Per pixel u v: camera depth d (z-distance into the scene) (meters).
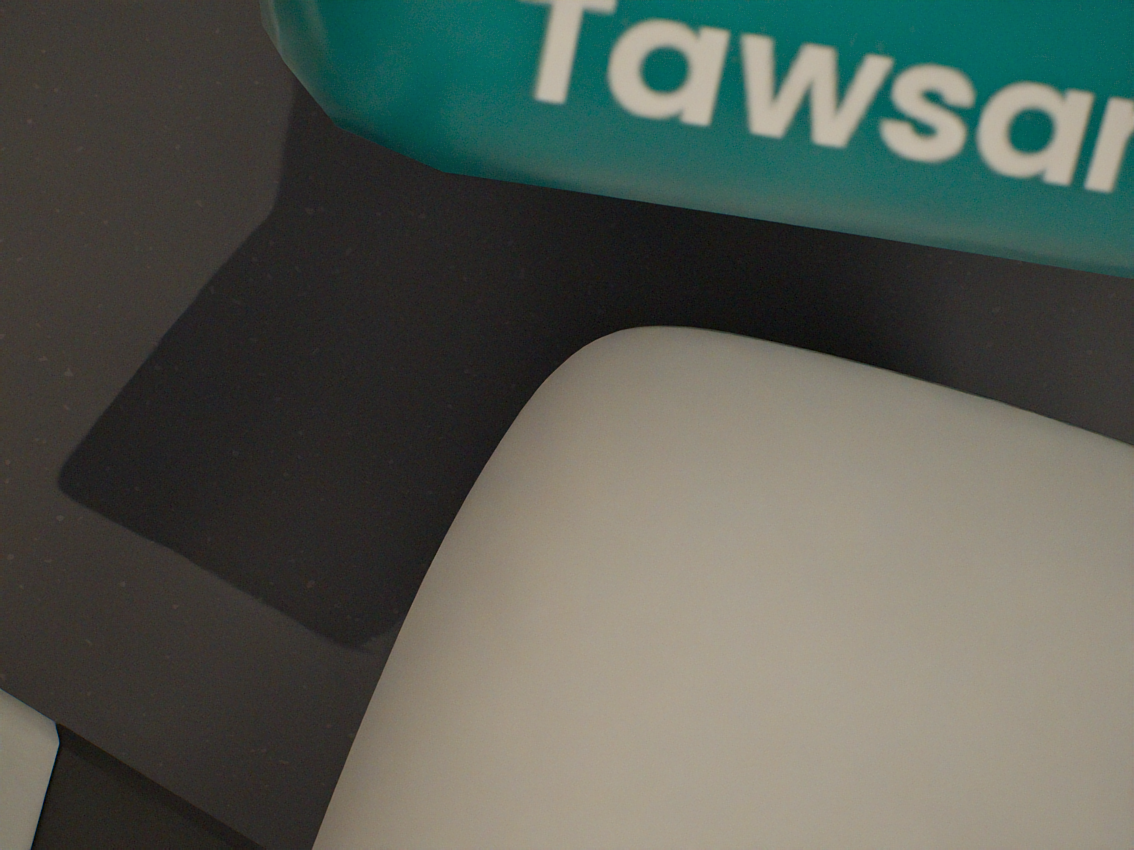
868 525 0.086
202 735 0.113
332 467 0.107
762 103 0.073
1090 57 0.073
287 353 0.104
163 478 0.107
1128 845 0.083
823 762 0.081
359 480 0.107
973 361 0.105
